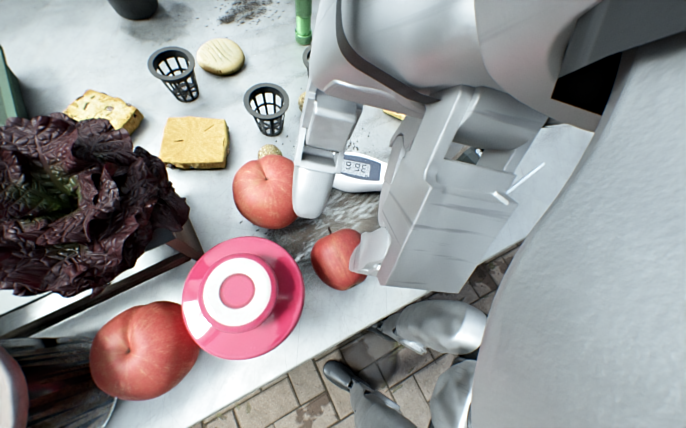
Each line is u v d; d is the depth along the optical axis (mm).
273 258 235
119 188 206
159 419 265
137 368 214
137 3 411
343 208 358
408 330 608
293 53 441
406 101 78
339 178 326
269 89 355
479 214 71
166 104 386
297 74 427
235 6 465
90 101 351
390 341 1109
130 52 410
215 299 199
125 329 224
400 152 152
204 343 210
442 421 387
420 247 75
